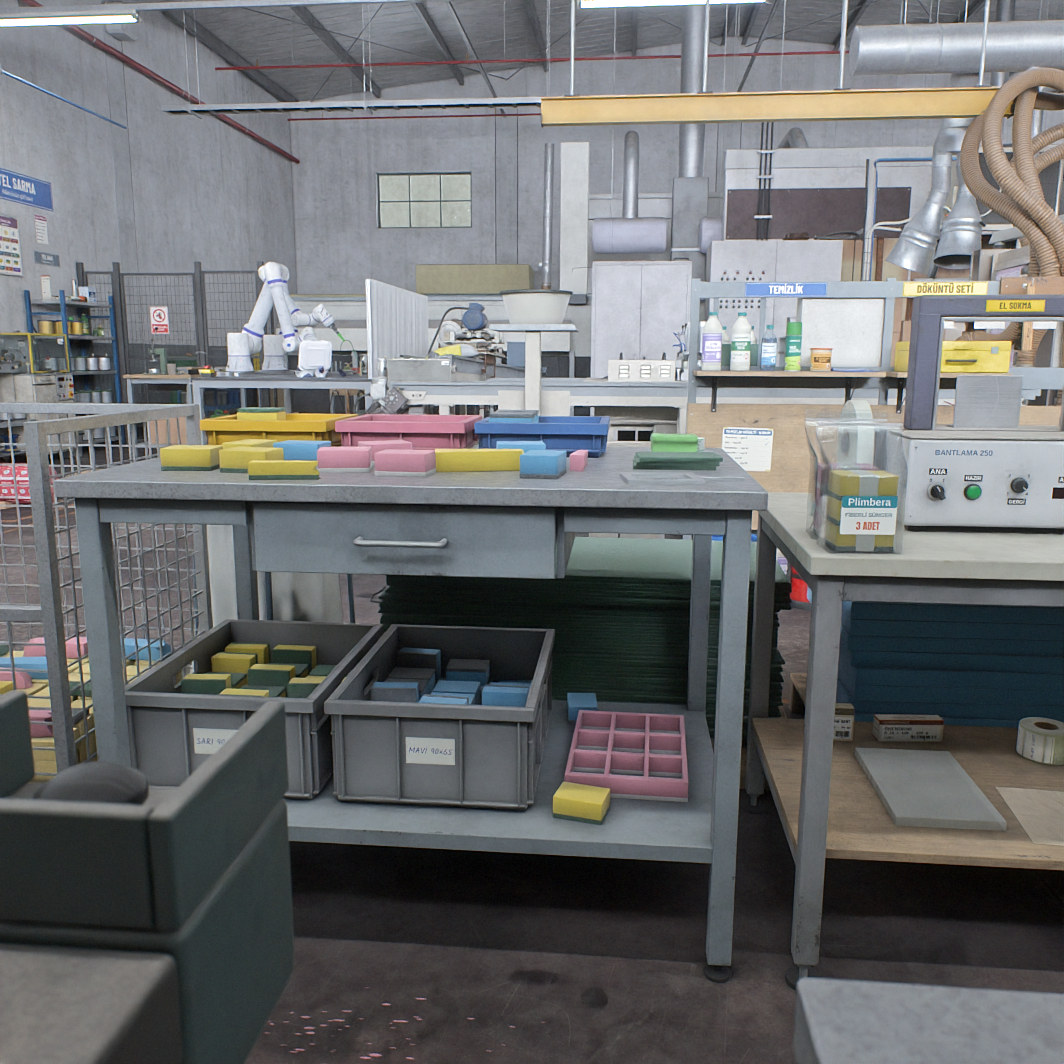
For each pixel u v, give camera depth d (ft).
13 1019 0.857
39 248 32.713
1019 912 5.944
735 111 19.540
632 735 6.351
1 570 15.241
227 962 1.078
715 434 14.182
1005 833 5.367
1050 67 20.221
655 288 30.047
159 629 6.682
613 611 7.613
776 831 6.948
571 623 7.665
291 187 57.072
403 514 4.952
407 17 45.292
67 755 5.561
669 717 6.654
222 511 5.060
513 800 5.527
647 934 5.705
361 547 5.008
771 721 7.003
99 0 36.077
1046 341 18.194
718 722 4.997
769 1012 5.030
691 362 14.021
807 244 30.218
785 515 5.934
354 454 5.362
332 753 6.035
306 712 5.502
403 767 5.556
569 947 5.577
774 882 6.274
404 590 7.696
